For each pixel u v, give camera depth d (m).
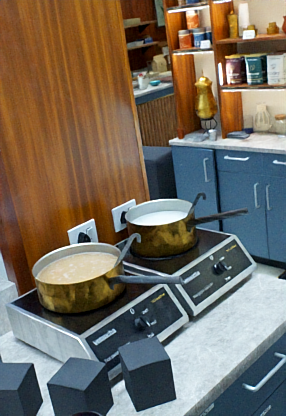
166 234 1.670
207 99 3.851
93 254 1.643
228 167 3.719
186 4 3.724
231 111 3.810
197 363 1.405
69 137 1.732
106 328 1.402
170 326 1.500
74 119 1.737
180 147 3.943
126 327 1.432
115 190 1.910
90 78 1.760
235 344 1.457
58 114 1.689
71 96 1.716
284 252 3.644
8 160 1.584
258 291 1.695
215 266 1.677
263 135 3.754
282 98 3.659
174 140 3.990
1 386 1.239
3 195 1.586
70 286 1.425
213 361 1.403
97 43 1.761
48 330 1.443
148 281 1.342
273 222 3.621
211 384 1.320
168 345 1.497
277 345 1.543
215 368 1.375
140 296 1.504
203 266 1.661
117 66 1.837
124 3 7.776
